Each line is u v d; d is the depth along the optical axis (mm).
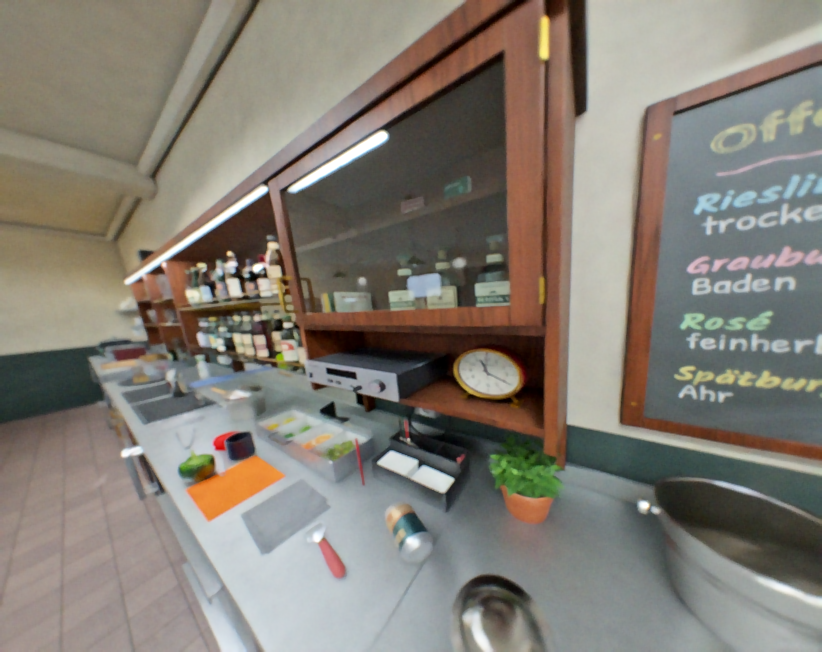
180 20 1009
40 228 3039
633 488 563
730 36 376
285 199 664
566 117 336
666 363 489
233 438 860
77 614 976
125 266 3626
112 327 3585
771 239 387
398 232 551
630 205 479
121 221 2864
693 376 471
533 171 325
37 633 923
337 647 356
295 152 566
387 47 682
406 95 399
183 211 1824
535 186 328
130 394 1592
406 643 356
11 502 1617
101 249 3479
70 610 991
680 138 416
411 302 633
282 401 1342
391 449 759
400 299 643
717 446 484
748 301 414
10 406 2968
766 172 376
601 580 421
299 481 697
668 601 388
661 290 470
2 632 932
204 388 1659
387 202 780
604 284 528
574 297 563
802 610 268
